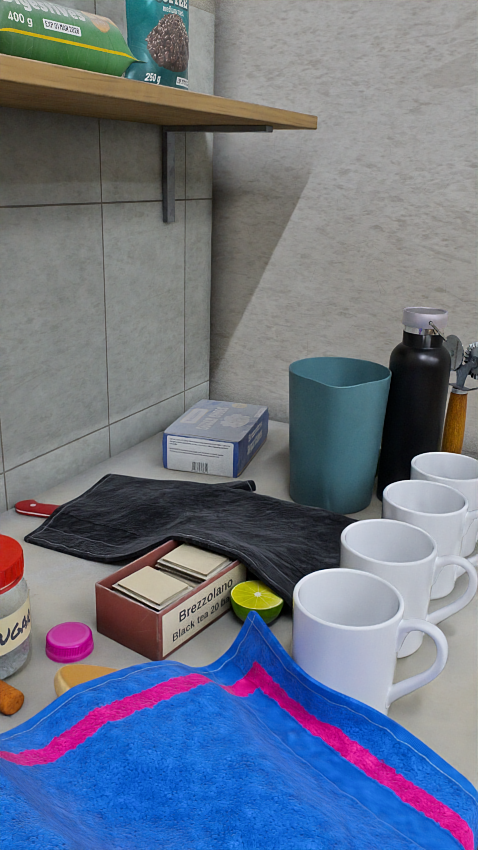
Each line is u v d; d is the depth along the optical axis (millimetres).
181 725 498
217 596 667
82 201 899
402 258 1069
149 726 494
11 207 800
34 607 689
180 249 1111
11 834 339
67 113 833
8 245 806
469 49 952
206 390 1262
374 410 851
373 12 995
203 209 1149
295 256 1147
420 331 851
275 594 671
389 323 1105
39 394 893
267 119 881
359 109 1039
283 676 557
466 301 1043
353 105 1041
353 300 1122
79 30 673
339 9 1014
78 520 838
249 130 958
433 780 497
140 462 1034
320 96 1060
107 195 939
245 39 1088
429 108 995
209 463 991
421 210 1037
